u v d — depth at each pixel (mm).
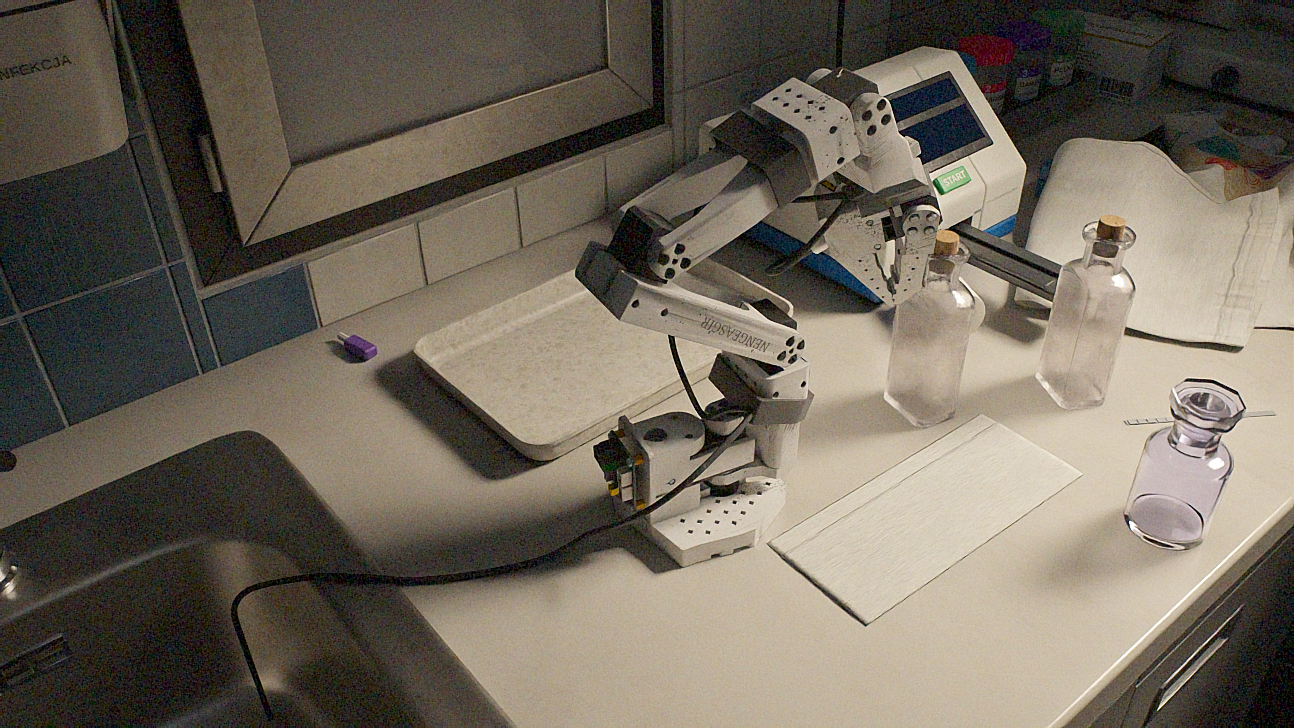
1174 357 835
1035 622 626
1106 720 811
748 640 620
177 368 828
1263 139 1090
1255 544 680
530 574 666
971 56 1094
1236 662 1065
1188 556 666
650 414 793
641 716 580
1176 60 1255
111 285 768
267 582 673
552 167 987
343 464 755
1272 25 1282
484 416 771
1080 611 632
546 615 639
